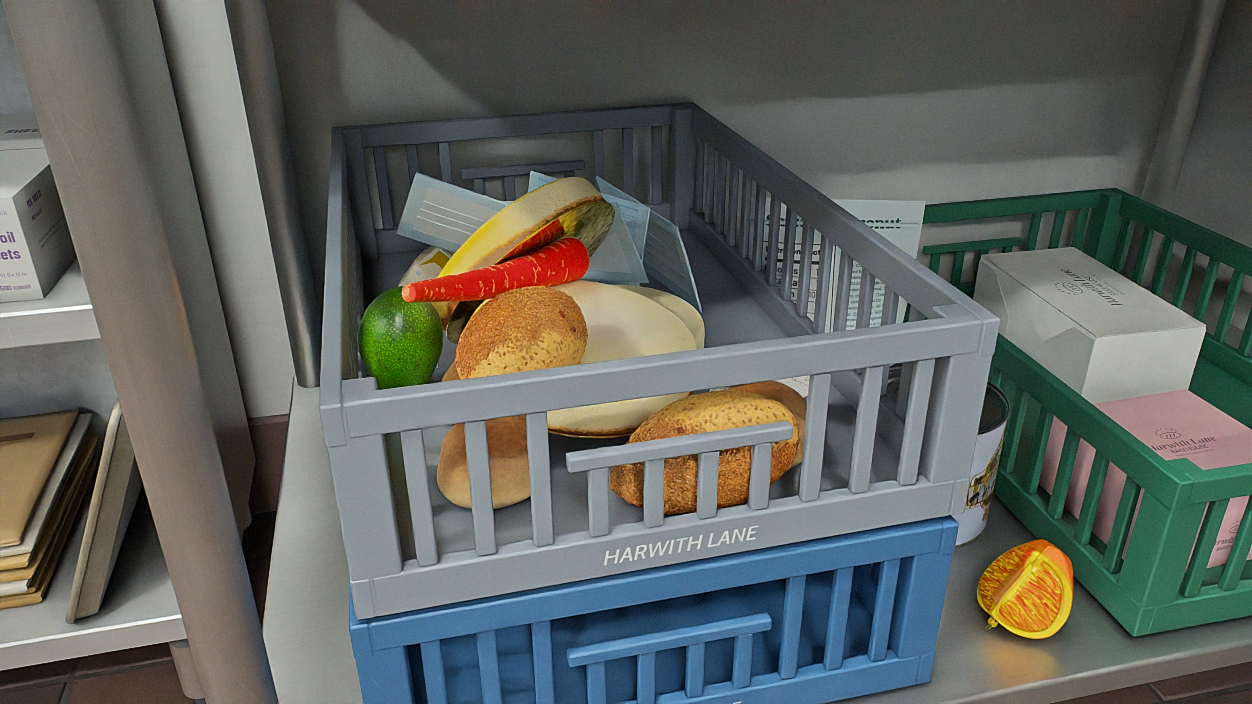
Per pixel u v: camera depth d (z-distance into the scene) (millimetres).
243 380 1207
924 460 637
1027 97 1290
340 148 941
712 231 1058
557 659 736
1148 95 1333
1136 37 1288
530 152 1163
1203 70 1226
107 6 393
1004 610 754
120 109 404
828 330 1025
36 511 952
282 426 1235
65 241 831
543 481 558
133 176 415
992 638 762
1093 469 781
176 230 952
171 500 480
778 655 737
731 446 579
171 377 455
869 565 789
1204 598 753
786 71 1194
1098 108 1323
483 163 1156
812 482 609
